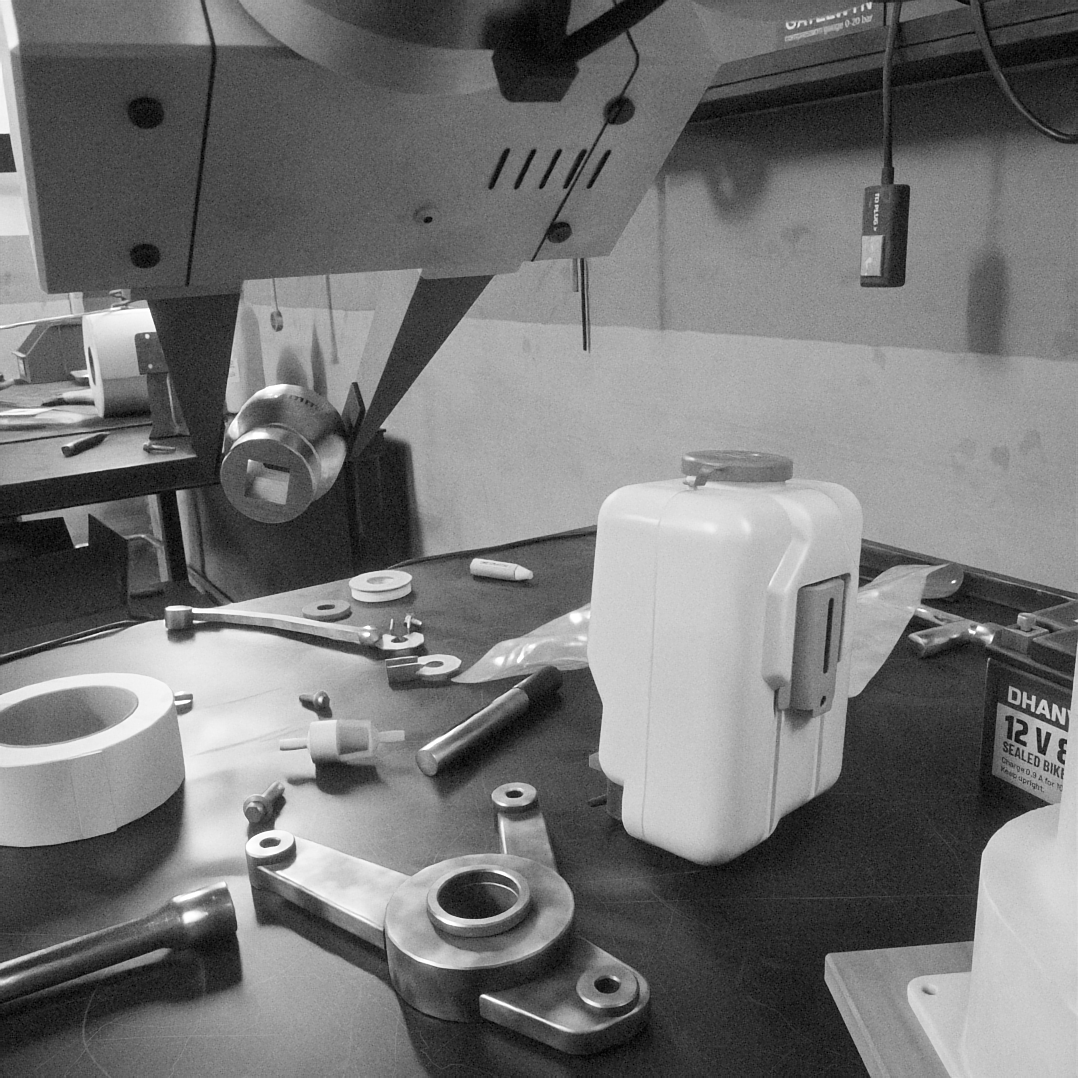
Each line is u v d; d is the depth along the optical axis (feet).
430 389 5.616
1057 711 1.674
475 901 1.506
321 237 0.757
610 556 1.634
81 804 1.799
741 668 1.529
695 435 3.875
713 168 3.538
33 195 0.635
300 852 1.665
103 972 1.471
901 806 1.800
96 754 1.792
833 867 1.637
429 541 5.981
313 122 0.653
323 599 3.027
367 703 2.317
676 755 1.592
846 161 3.074
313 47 0.589
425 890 1.484
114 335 6.484
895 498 3.157
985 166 2.708
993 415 2.826
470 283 0.944
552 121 0.724
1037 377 2.698
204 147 0.642
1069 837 1.040
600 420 4.361
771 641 1.545
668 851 1.650
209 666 2.569
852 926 1.495
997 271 2.736
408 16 0.540
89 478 5.083
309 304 6.855
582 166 0.779
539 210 0.812
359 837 1.787
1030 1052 0.991
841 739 1.794
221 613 2.849
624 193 0.827
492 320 4.942
